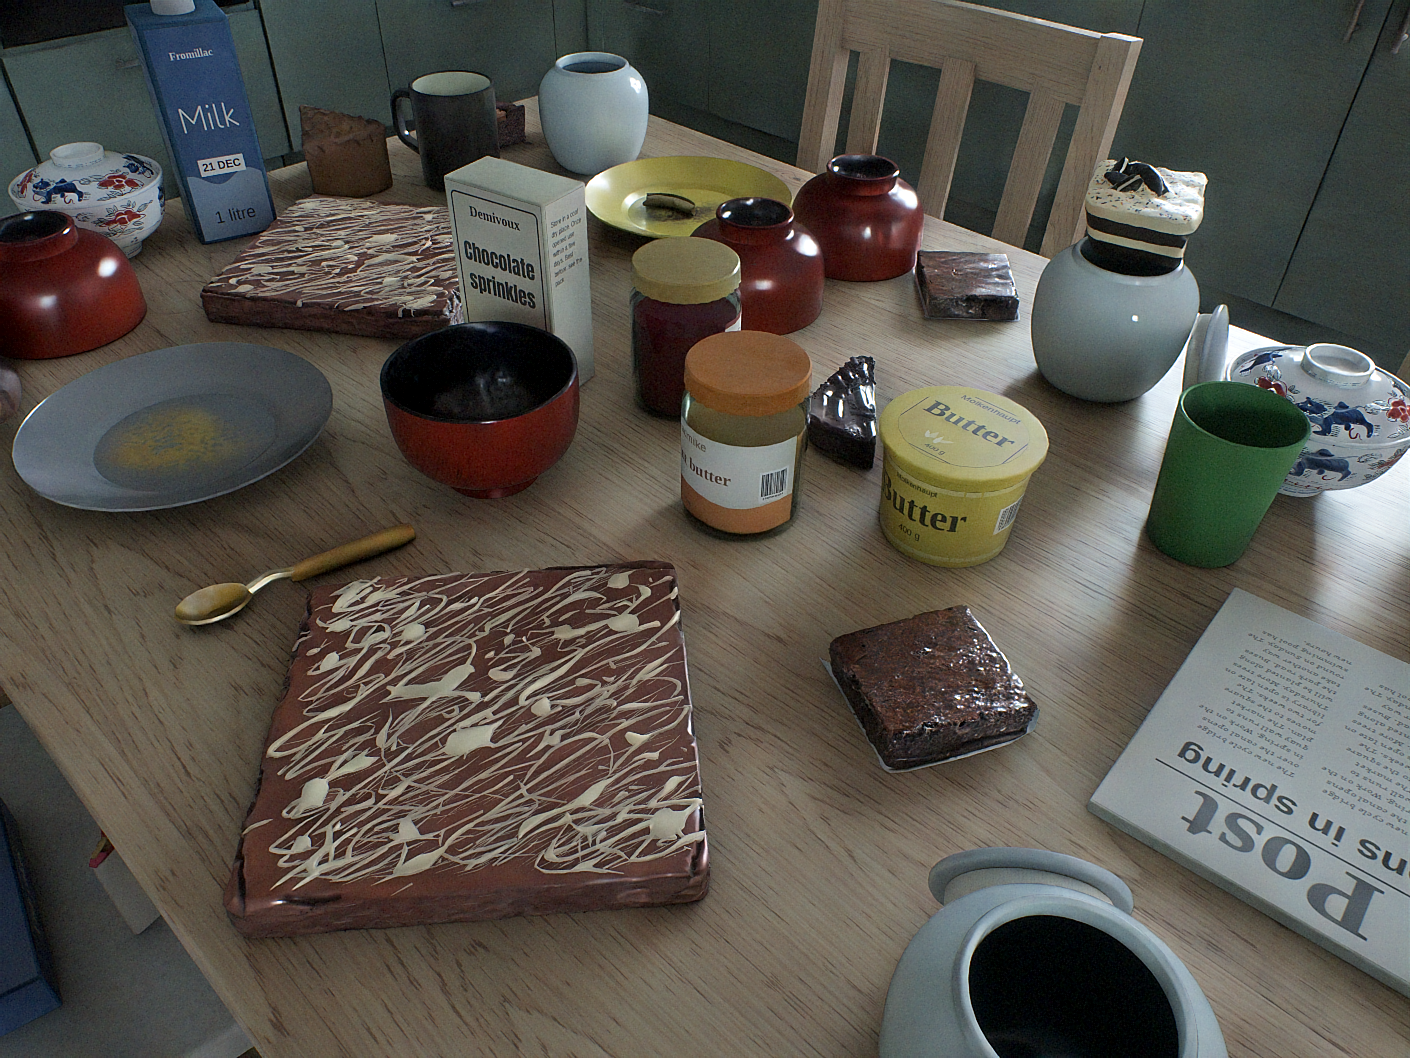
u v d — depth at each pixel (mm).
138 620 602
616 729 515
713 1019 434
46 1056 705
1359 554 666
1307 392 662
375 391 788
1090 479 721
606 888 458
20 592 618
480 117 1028
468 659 549
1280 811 507
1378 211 2073
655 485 707
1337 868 484
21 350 806
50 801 858
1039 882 406
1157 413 785
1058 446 750
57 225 827
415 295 848
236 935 458
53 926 776
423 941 458
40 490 656
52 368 804
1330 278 2188
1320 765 529
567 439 670
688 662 585
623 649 557
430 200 1054
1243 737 541
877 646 567
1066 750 543
